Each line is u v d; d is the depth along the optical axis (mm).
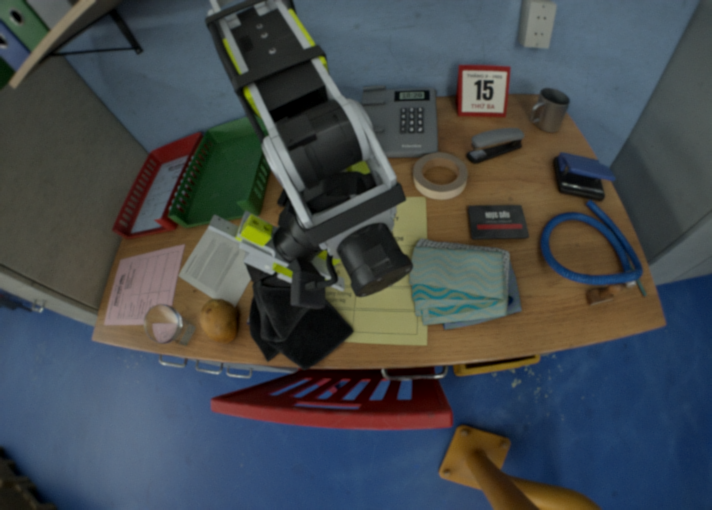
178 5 433
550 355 991
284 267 324
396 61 629
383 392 1074
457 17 505
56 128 472
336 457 978
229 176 716
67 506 892
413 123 610
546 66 580
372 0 483
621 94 589
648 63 465
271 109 198
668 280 865
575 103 666
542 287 431
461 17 504
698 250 588
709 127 368
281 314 410
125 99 637
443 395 407
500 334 414
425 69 645
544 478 765
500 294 402
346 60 628
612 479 665
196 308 547
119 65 530
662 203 613
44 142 441
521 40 511
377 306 477
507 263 436
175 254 632
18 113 349
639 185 718
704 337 768
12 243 371
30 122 388
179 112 725
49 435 1170
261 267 337
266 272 349
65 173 523
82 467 1038
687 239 525
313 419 354
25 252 407
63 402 1291
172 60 564
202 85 655
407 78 673
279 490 934
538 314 413
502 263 421
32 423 1238
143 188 786
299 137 178
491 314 414
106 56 491
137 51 505
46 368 1472
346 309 485
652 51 429
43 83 398
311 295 289
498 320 425
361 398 441
